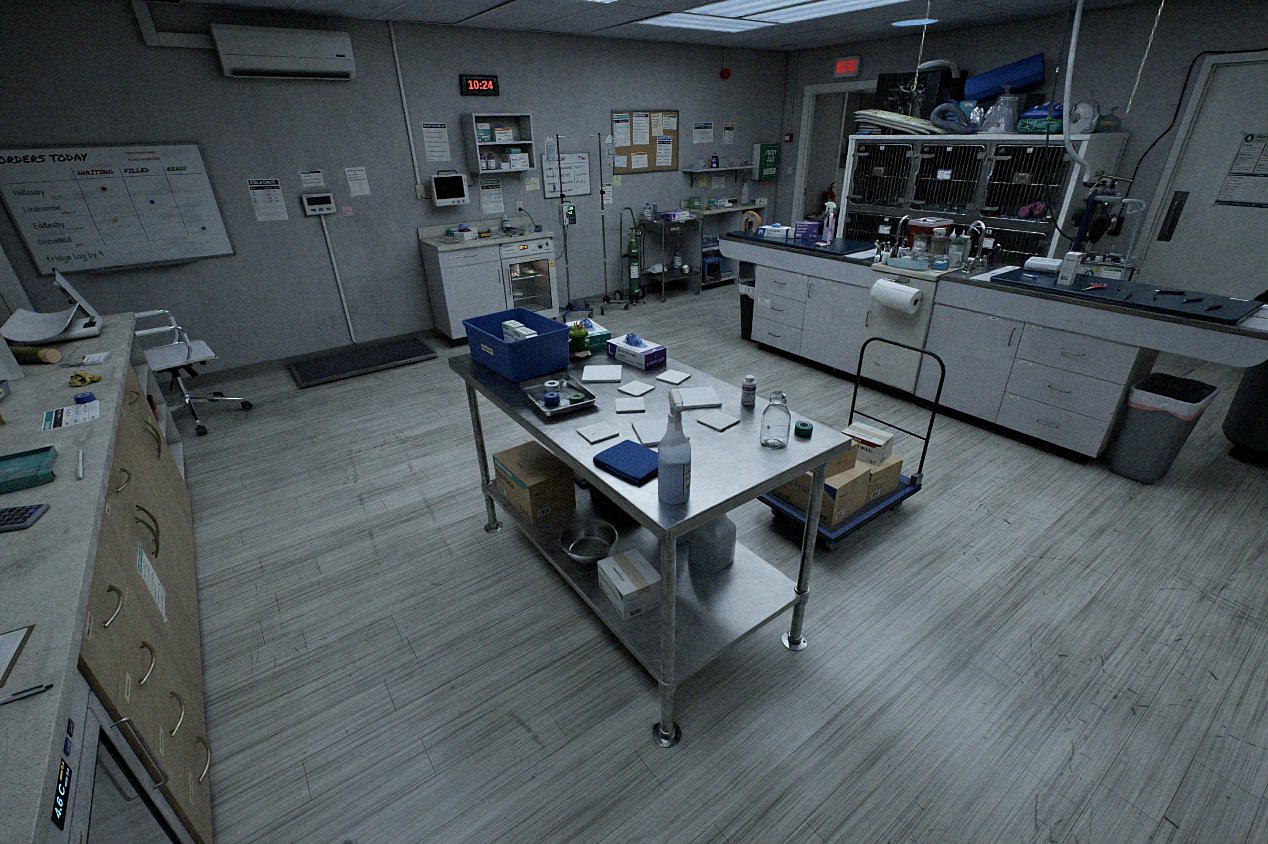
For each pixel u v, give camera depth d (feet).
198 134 13.176
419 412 13.338
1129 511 9.486
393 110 15.279
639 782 5.716
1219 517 9.300
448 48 15.518
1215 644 7.073
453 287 16.395
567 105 18.002
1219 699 6.407
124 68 12.122
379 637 7.420
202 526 9.601
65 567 4.234
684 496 4.867
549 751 6.019
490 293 17.117
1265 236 13.886
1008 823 5.320
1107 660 6.895
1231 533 8.940
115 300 13.356
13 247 12.101
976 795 5.546
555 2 12.971
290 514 9.857
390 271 16.675
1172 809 5.401
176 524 8.016
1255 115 13.471
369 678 6.866
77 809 3.210
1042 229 15.074
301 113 14.151
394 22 14.603
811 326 14.761
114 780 3.819
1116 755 5.867
